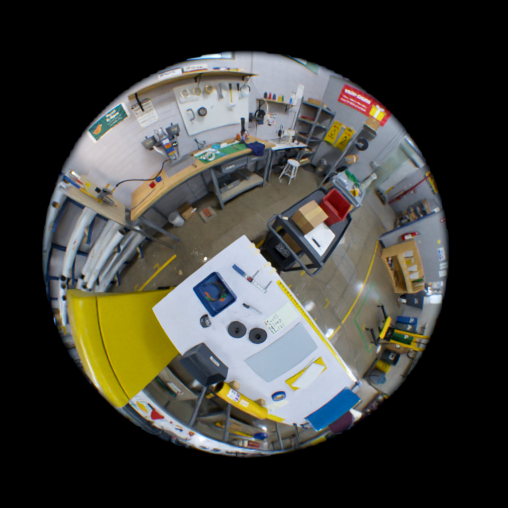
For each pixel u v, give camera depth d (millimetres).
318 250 627
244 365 411
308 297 1302
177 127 459
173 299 508
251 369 402
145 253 1459
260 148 893
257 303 514
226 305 503
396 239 1042
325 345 424
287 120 967
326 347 419
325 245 637
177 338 443
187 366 343
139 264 1403
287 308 503
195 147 878
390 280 1282
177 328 462
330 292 1308
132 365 217
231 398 258
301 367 390
